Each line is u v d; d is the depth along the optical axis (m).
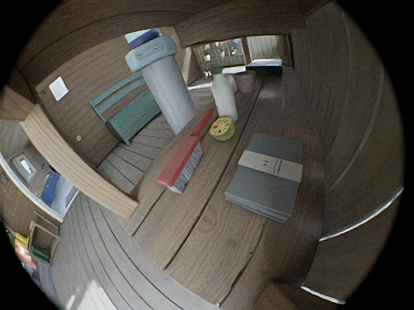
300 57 0.504
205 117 0.377
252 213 0.212
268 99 0.473
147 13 0.148
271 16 0.158
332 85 0.180
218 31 0.281
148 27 0.240
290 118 0.348
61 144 0.138
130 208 0.296
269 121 0.372
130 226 0.272
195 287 0.141
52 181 2.052
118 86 1.522
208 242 0.201
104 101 1.442
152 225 0.260
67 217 0.996
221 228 0.213
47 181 1.731
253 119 0.406
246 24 0.221
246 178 0.233
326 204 0.190
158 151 1.197
